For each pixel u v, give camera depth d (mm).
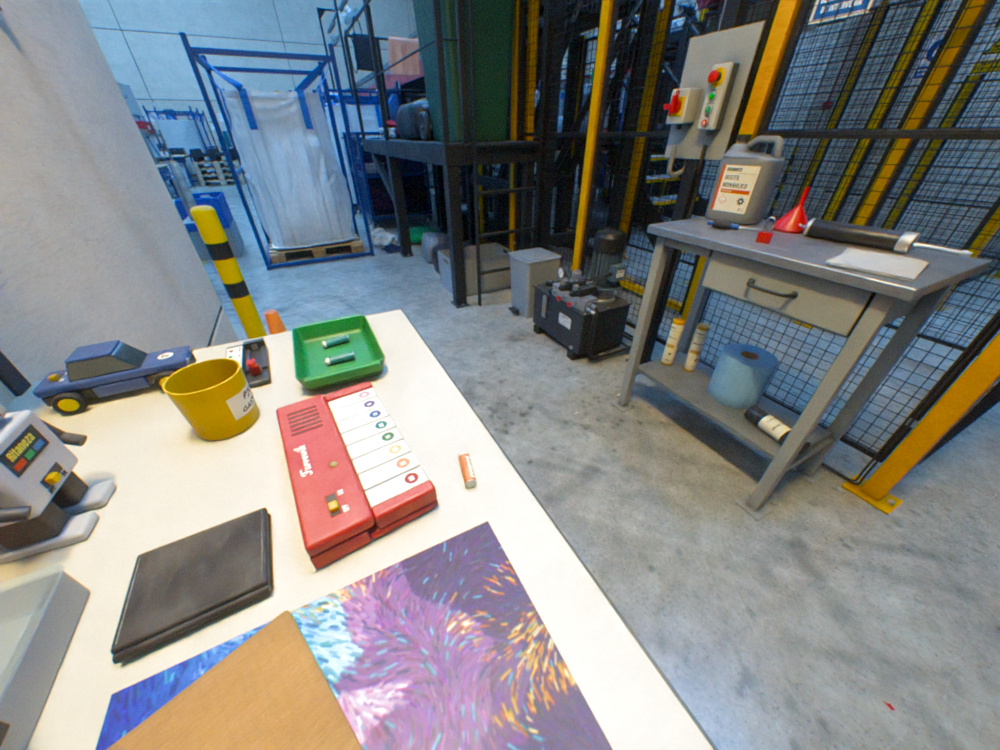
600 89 2031
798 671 958
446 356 2325
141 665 284
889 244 1050
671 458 1583
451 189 2497
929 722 873
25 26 960
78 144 1047
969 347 1073
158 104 14156
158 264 1345
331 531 334
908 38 2654
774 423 1329
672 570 1181
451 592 325
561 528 1310
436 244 3844
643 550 1238
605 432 1724
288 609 316
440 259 3251
